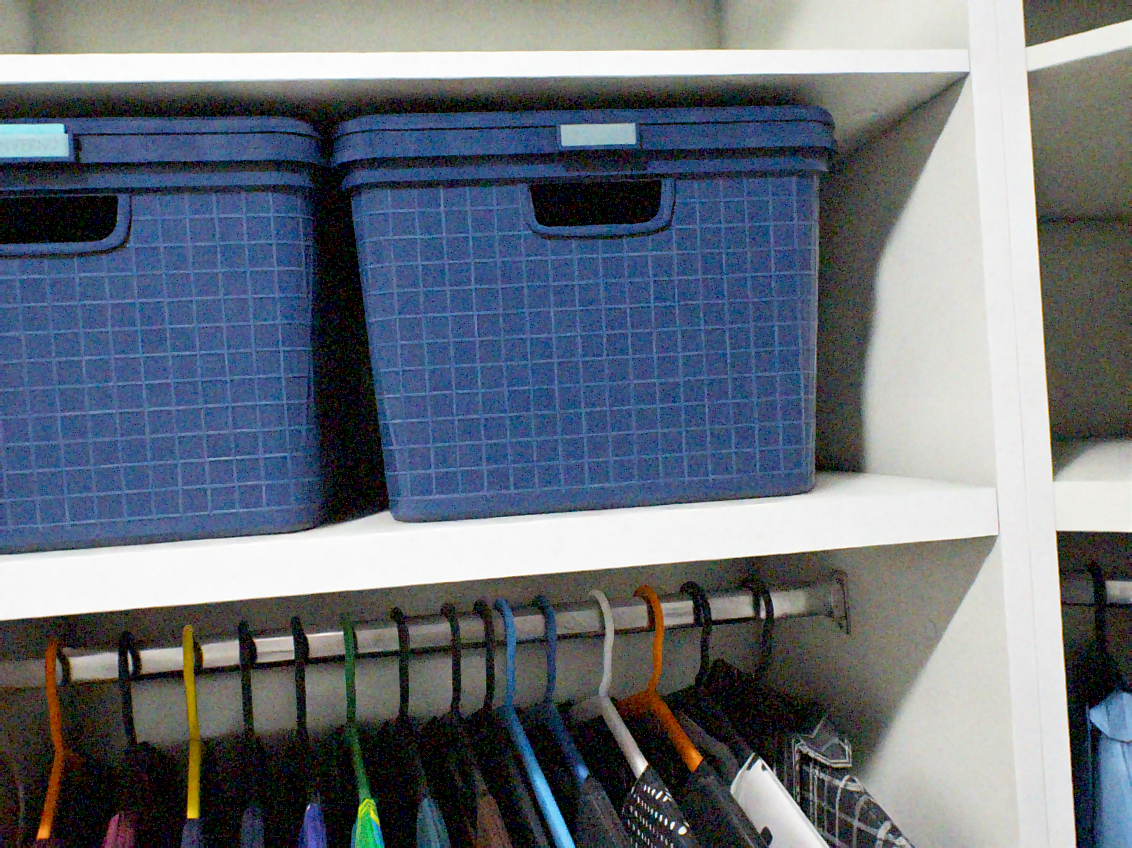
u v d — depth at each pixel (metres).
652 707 0.729
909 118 0.609
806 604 0.747
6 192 0.483
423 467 0.525
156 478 0.504
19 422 0.492
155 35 0.900
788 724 0.704
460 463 0.528
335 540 0.486
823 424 0.776
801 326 0.549
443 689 0.932
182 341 0.503
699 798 0.652
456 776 0.933
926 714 0.635
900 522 0.529
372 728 0.922
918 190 0.603
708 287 0.540
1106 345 1.036
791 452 0.551
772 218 0.543
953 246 0.567
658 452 0.542
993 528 0.537
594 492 0.538
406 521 0.535
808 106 0.538
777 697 0.726
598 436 0.537
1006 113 0.540
